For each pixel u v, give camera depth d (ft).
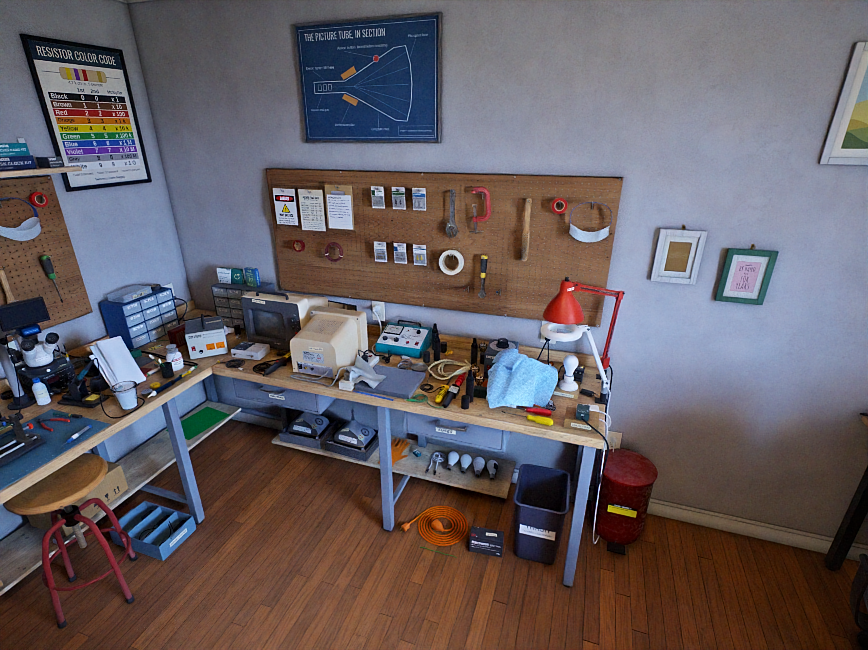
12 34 6.163
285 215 7.754
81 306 7.380
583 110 5.983
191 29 7.336
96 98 7.246
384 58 6.521
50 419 5.870
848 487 6.647
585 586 6.593
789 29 5.058
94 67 7.160
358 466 8.963
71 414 5.939
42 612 6.277
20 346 5.456
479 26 6.016
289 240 8.105
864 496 6.253
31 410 6.121
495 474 7.959
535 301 7.053
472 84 6.299
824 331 6.019
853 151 5.240
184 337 7.940
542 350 6.989
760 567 6.863
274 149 7.642
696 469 7.303
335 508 7.973
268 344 7.622
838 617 6.164
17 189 6.365
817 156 5.382
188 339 7.284
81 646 5.861
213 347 7.488
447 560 7.001
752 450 6.902
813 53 5.066
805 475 6.783
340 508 7.972
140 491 8.372
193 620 6.164
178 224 8.907
